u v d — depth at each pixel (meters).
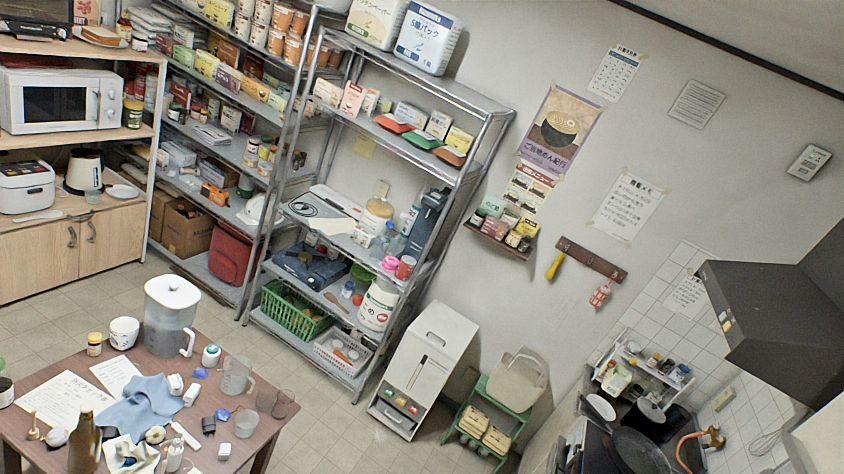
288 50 2.014
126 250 2.662
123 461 1.232
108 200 2.429
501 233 2.182
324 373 2.670
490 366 2.632
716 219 1.939
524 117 2.117
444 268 2.546
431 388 2.298
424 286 2.590
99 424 1.278
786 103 1.726
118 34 2.168
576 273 2.255
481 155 2.256
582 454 1.845
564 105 2.031
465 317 2.594
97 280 2.583
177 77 2.539
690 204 1.960
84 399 1.326
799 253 1.861
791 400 1.686
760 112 1.765
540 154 2.140
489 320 2.537
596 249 2.179
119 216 2.492
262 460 1.669
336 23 2.339
